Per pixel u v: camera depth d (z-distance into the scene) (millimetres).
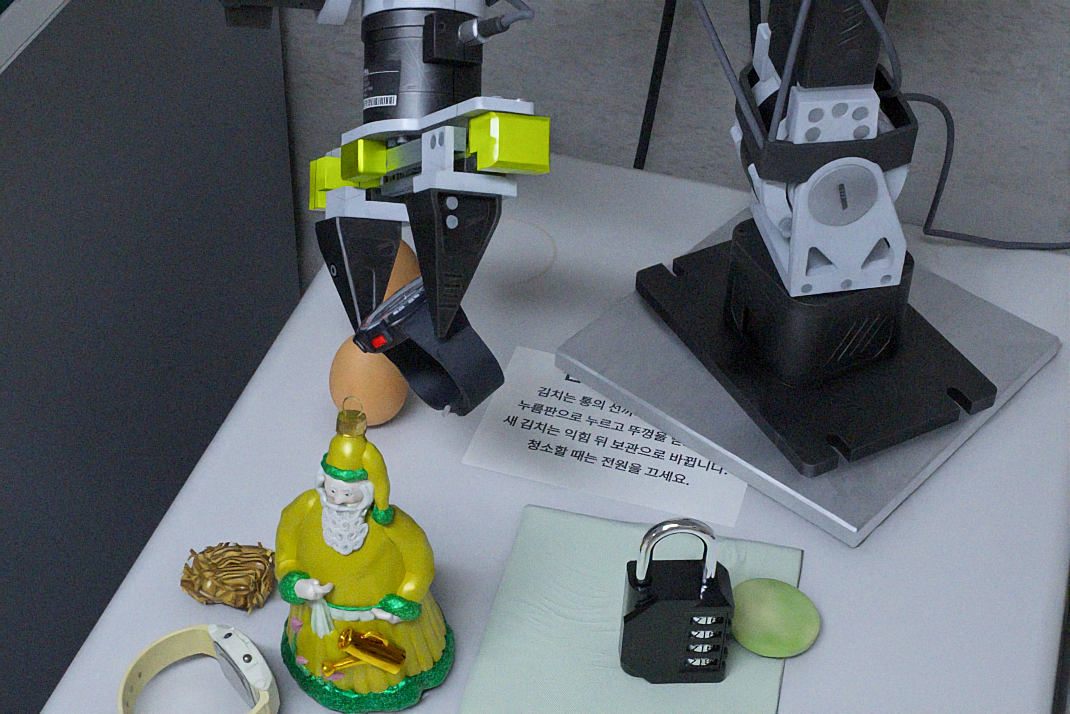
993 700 910
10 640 1155
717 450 1018
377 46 859
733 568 966
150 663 896
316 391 1065
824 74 928
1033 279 1153
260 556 941
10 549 1131
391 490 1008
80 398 1180
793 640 921
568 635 932
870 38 920
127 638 928
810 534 990
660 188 1216
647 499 1006
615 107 1379
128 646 924
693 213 1196
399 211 908
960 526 996
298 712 896
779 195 975
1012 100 1280
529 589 952
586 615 942
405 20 851
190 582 936
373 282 899
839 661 926
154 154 1212
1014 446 1043
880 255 1022
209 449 1033
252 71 1339
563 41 1358
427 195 808
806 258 991
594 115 1389
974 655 931
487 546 979
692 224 1188
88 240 1147
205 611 942
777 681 914
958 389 1042
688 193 1212
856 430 1016
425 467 1021
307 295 1132
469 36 841
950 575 970
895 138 958
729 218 1193
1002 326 1097
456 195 817
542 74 1381
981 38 1259
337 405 1028
